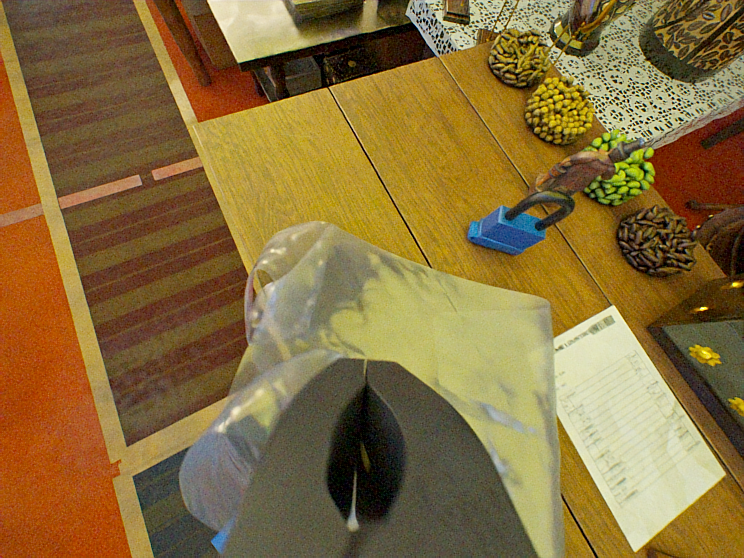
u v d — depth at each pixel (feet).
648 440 0.873
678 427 0.896
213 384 2.935
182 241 3.318
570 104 1.142
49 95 3.645
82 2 4.129
